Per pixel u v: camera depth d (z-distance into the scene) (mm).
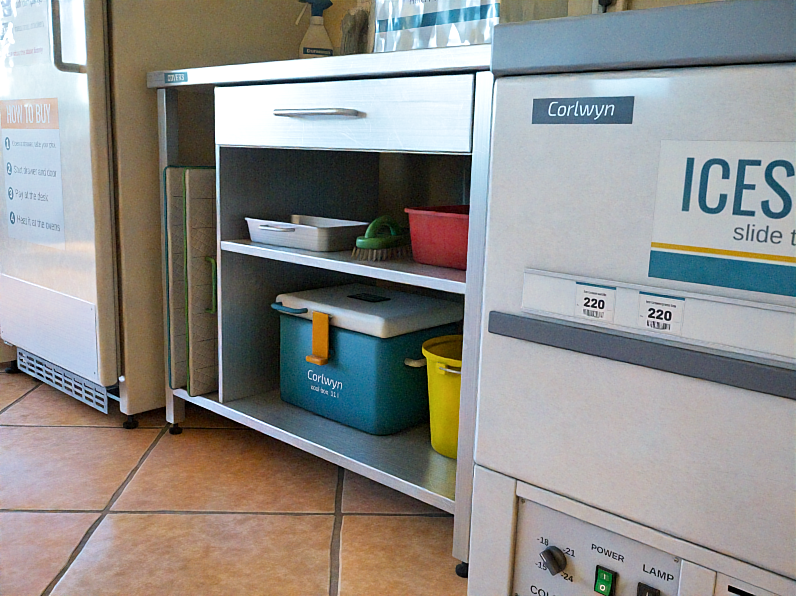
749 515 802
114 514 1449
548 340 936
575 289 904
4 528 1384
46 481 1580
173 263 1736
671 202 818
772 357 762
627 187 849
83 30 1639
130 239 1775
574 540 964
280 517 1459
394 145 1251
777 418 772
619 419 891
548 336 935
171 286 1744
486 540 1051
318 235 1483
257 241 1611
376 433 1537
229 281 1669
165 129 1709
